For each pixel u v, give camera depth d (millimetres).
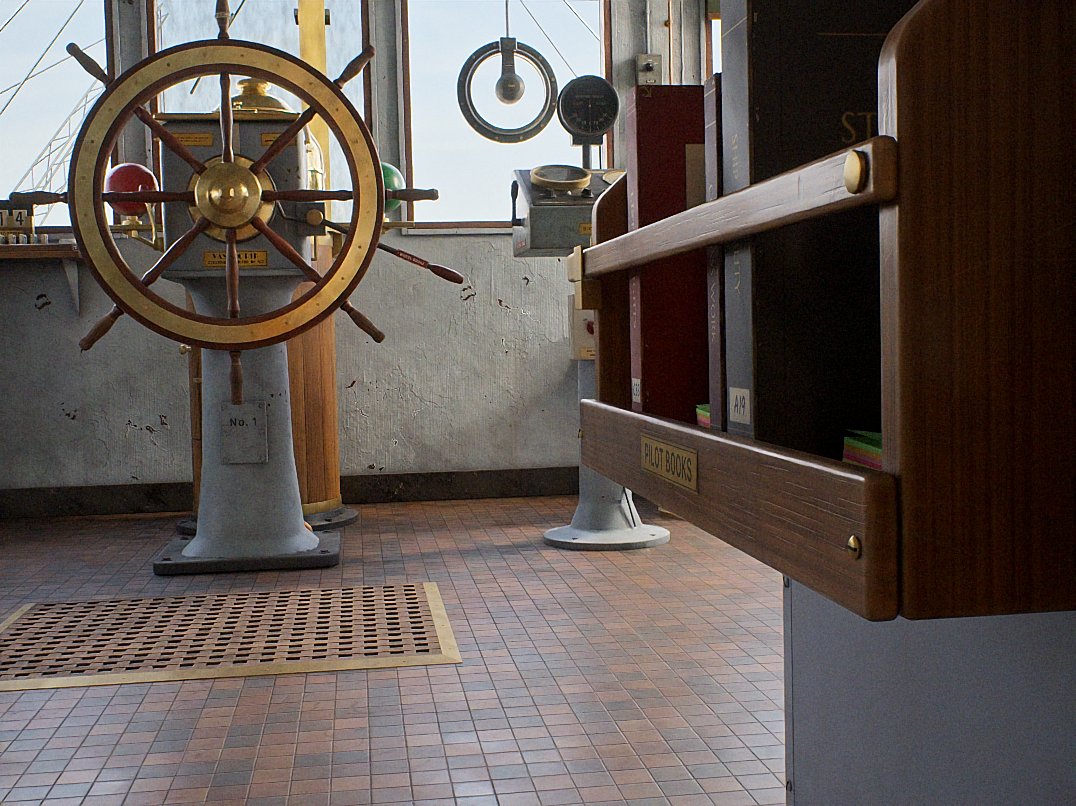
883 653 763
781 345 527
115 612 2849
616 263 719
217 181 3190
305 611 2810
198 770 1811
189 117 3329
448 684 2228
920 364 370
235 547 3419
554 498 4725
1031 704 595
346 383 4703
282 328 3265
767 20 519
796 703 920
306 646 2493
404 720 2024
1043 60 371
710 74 4825
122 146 4539
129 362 4587
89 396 4573
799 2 521
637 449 672
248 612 2820
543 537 3740
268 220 3315
